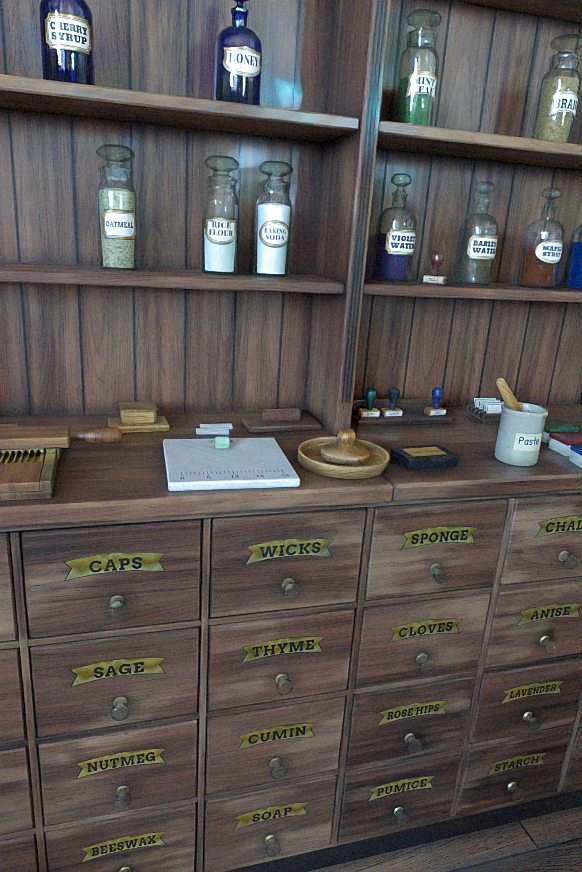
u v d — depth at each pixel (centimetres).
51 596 92.4
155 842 113.2
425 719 122.4
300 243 126.7
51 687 97.3
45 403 122.8
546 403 156.4
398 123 106.8
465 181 132.2
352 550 104.8
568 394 157.4
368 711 117.5
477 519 110.1
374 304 135.3
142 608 97.3
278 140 119.3
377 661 114.2
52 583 91.8
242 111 99.4
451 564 111.8
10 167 108.5
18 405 121.5
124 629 97.8
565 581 121.3
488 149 117.1
